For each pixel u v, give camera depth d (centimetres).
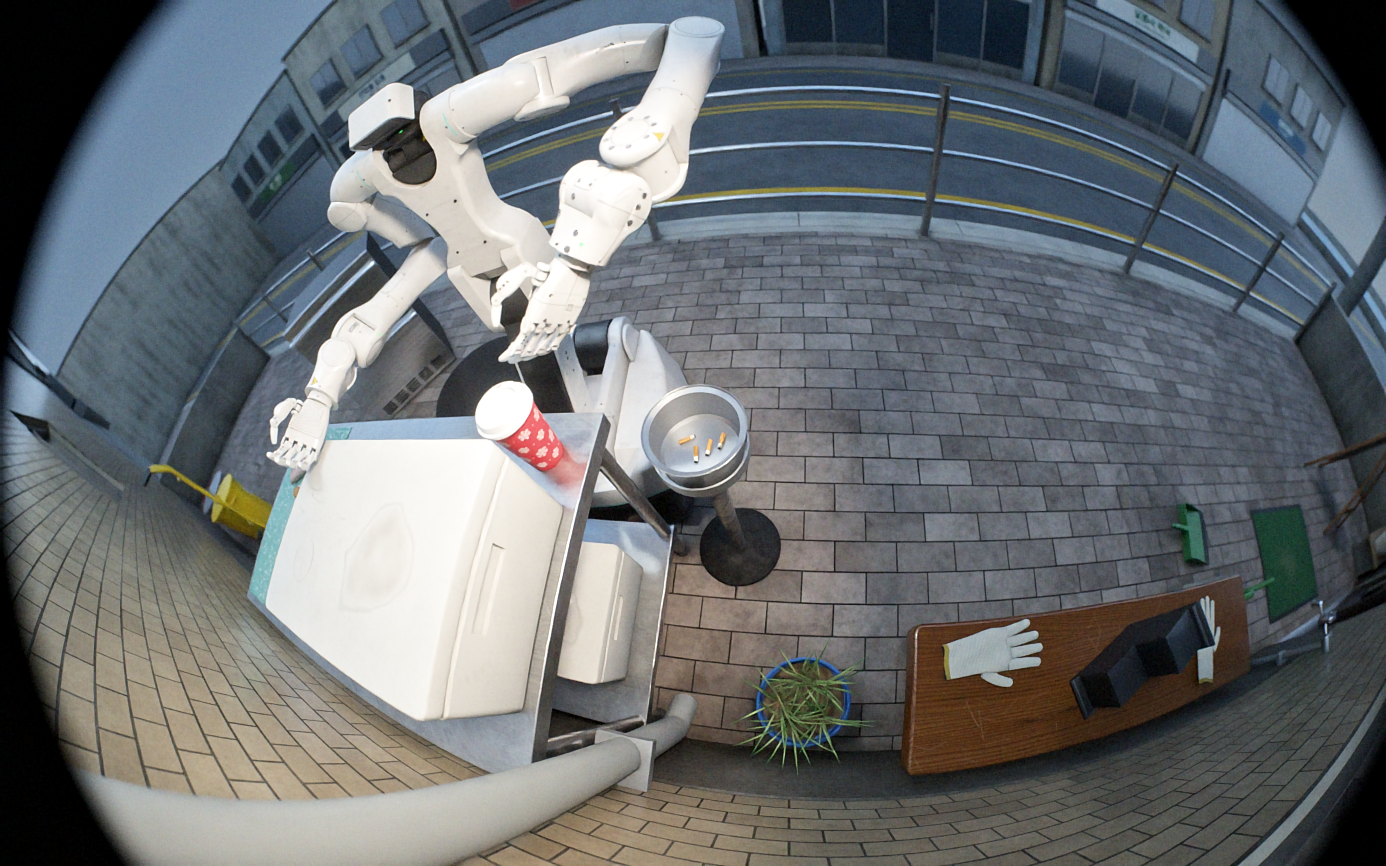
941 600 108.5
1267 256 82.7
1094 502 110.6
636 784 55.2
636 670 94.9
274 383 284.7
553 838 31.6
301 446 45.5
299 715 30.7
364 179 42.0
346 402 213.3
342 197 43.6
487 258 66.3
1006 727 55.8
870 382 150.0
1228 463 97.3
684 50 38.7
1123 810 22.5
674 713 91.5
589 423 66.0
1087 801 30.2
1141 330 142.1
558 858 27.4
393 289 62.8
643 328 183.6
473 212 56.1
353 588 36.2
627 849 33.1
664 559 108.7
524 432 53.1
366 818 12.8
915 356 153.0
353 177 41.0
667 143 38.2
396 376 174.9
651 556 109.6
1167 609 55.0
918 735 59.6
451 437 70.7
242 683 26.3
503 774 30.3
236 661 30.5
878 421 141.4
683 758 78.3
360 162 39.3
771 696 83.2
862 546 121.3
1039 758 57.2
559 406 95.5
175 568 40.3
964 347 151.9
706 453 72.0
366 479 44.4
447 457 43.1
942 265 179.1
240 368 289.5
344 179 40.8
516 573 46.7
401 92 31.2
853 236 198.6
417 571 36.1
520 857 25.3
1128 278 162.0
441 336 197.6
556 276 42.8
